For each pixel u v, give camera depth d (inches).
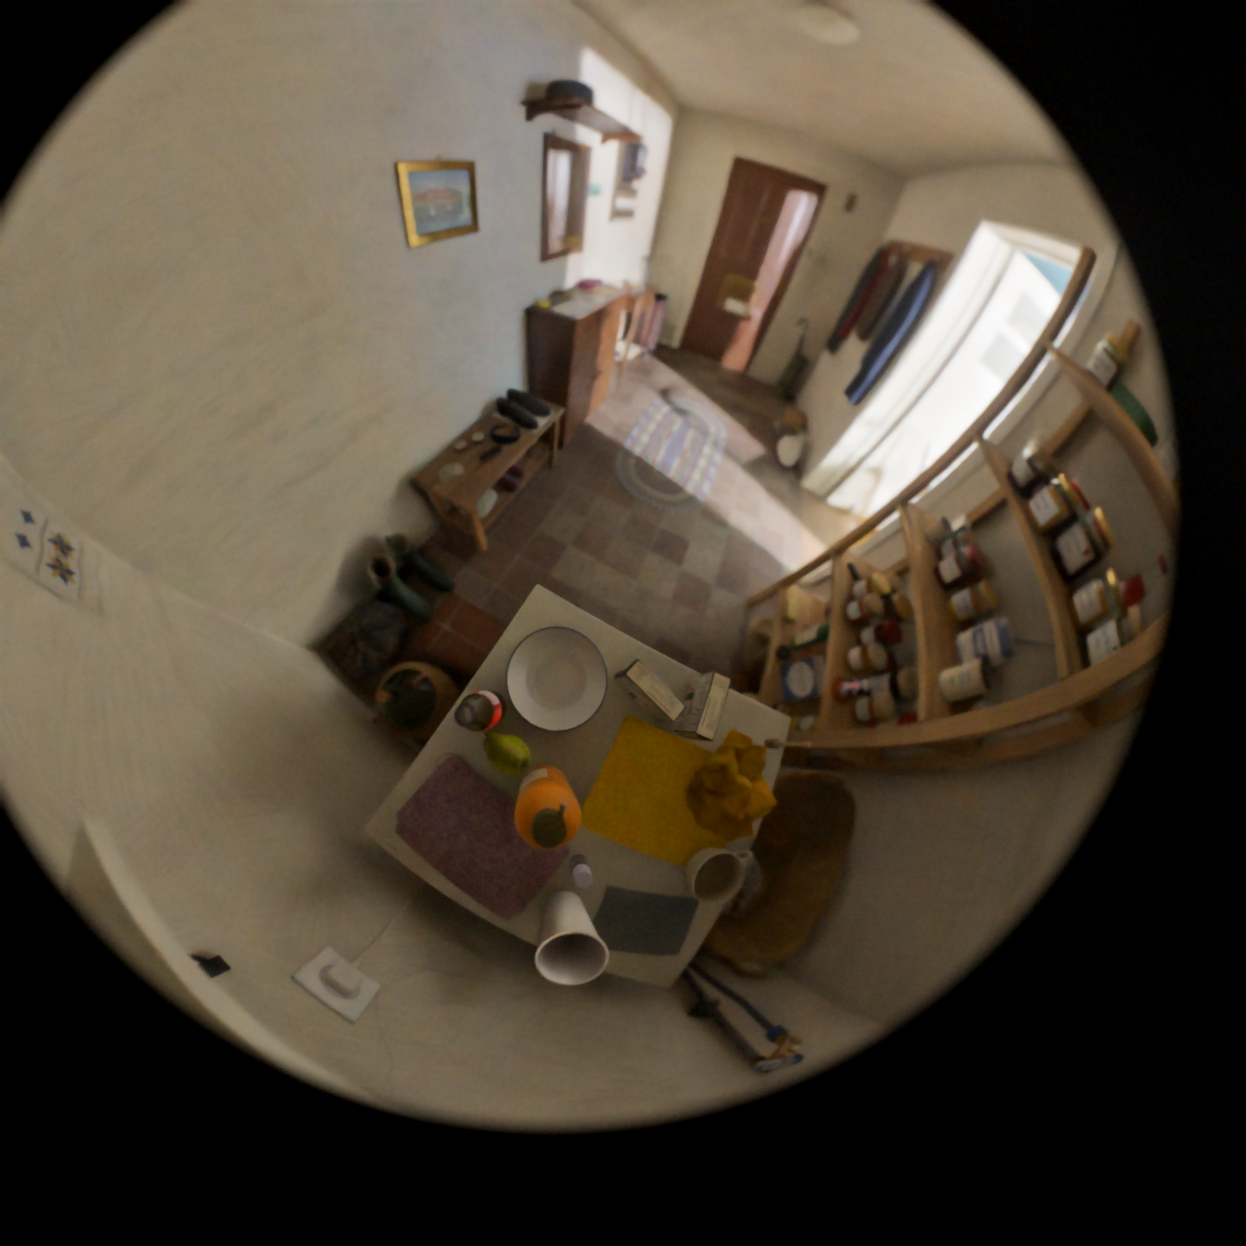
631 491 73.54
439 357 44.25
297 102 10.49
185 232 10.86
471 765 16.09
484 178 32.01
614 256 77.97
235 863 5.81
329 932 5.64
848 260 66.71
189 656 16.51
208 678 16.79
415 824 12.45
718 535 67.02
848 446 62.65
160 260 10.33
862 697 24.10
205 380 18.59
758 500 74.19
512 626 21.83
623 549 63.96
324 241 21.77
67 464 8.74
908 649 24.94
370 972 4.46
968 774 9.18
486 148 28.87
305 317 24.57
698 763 16.19
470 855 11.80
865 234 57.37
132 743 6.04
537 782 12.05
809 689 31.57
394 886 11.79
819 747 21.48
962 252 22.01
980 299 23.60
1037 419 12.07
